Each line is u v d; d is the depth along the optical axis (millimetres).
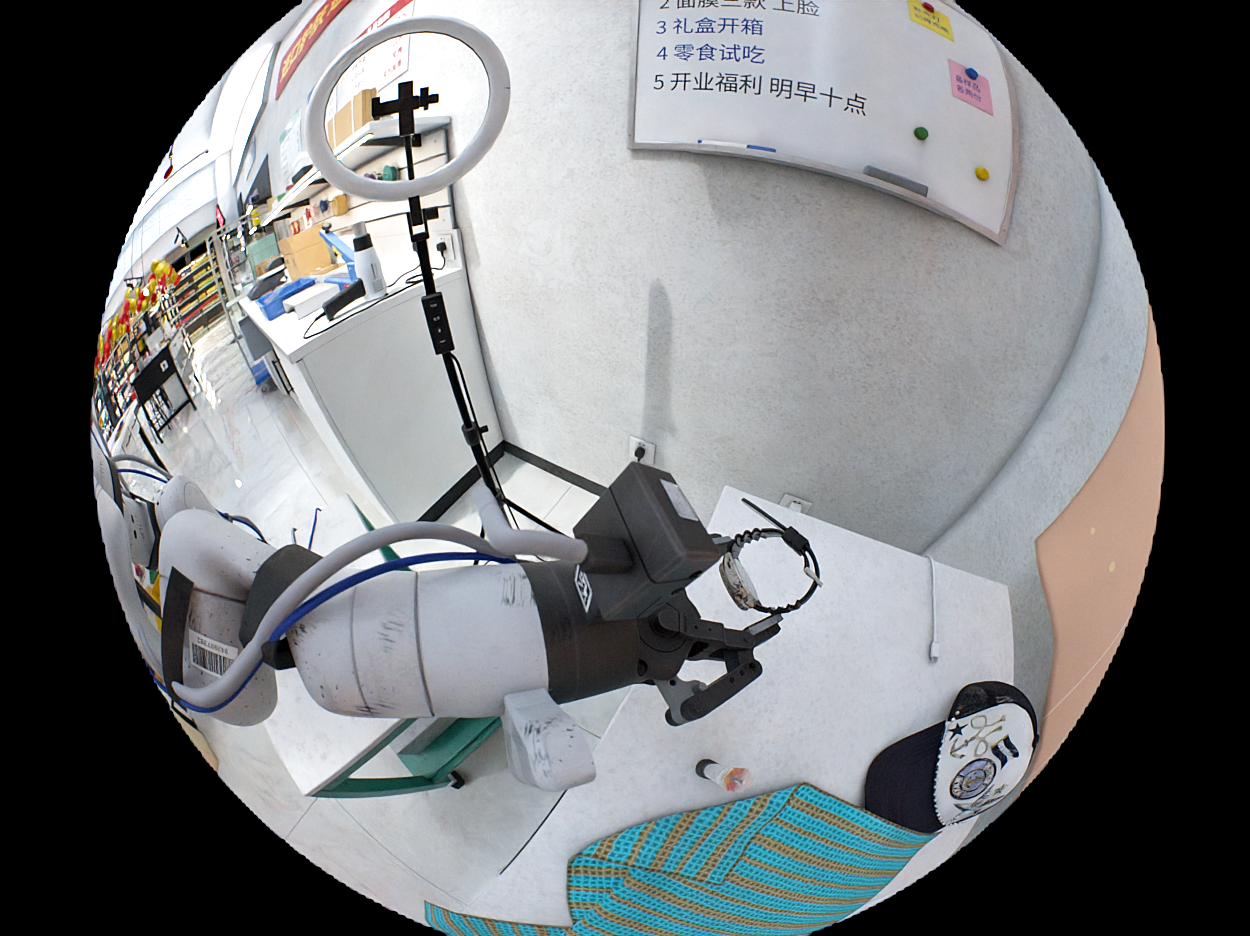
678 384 869
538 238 791
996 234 299
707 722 238
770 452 851
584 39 413
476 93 570
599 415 1080
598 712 757
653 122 496
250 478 1220
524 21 398
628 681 135
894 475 694
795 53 299
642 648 151
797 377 699
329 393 684
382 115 264
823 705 236
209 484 1106
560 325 936
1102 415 183
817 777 178
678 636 161
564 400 1118
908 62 200
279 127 922
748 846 130
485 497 101
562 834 149
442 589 117
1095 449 198
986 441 510
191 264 2904
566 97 523
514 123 603
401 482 1003
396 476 977
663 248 672
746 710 244
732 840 138
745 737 223
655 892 96
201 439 1383
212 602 53
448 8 369
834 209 465
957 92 181
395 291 808
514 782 568
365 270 693
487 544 149
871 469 722
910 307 487
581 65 460
